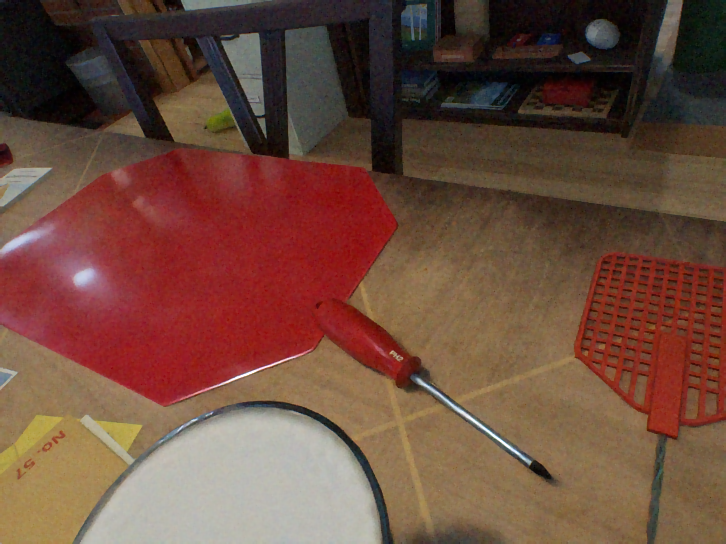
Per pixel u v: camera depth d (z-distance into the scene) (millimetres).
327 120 2214
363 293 380
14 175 701
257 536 118
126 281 459
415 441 282
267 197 512
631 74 1778
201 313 402
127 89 741
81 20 3122
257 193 523
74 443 240
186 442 142
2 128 900
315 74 2070
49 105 3562
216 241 474
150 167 631
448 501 254
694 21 1789
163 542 122
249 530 119
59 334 424
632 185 1513
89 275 481
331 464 127
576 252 360
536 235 383
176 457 139
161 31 666
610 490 241
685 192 1439
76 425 248
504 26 1893
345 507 118
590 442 260
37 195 652
